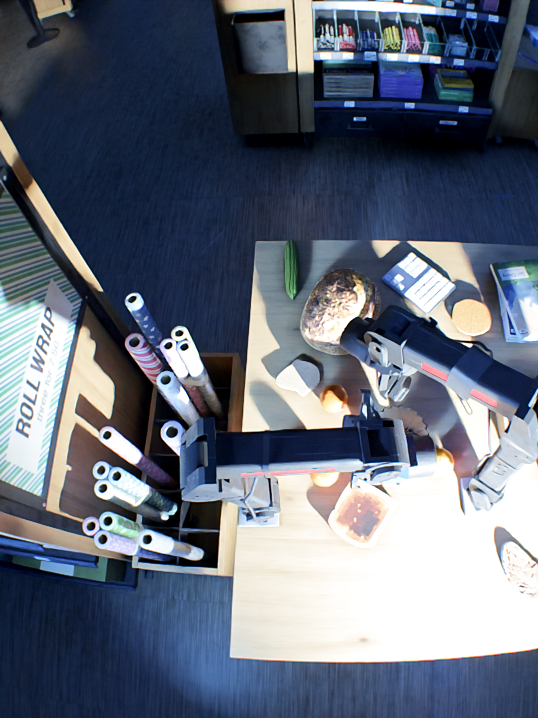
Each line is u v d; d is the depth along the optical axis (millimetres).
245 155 2507
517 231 2199
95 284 1141
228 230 2284
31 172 2609
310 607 912
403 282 1205
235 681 1475
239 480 734
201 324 2071
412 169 2400
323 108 2394
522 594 875
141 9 3512
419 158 2435
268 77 2123
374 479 655
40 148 2706
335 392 1038
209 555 1391
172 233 2300
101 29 3406
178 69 2954
